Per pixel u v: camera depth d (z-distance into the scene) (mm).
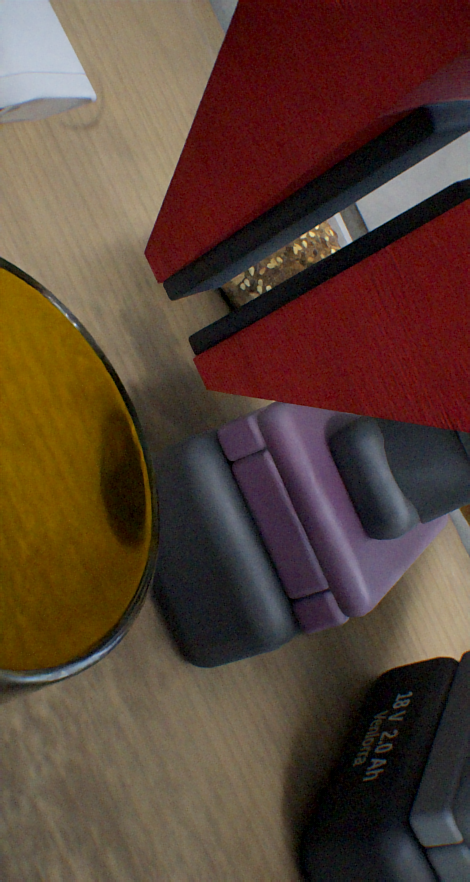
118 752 255
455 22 50
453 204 59
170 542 281
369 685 391
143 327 349
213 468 274
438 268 57
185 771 275
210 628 280
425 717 339
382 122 59
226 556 273
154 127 422
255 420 271
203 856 268
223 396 381
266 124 64
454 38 51
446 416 61
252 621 272
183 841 263
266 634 272
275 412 267
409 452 273
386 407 65
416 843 287
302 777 324
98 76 396
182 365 363
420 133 59
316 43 58
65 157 349
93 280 333
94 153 368
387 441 277
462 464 270
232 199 69
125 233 365
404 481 274
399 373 63
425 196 524
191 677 294
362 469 274
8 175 315
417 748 322
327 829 300
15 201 312
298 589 273
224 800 285
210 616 279
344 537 267
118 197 371
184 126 450
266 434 269
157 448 327
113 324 333
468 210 54
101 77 398
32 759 230
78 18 401
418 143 60
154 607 292
